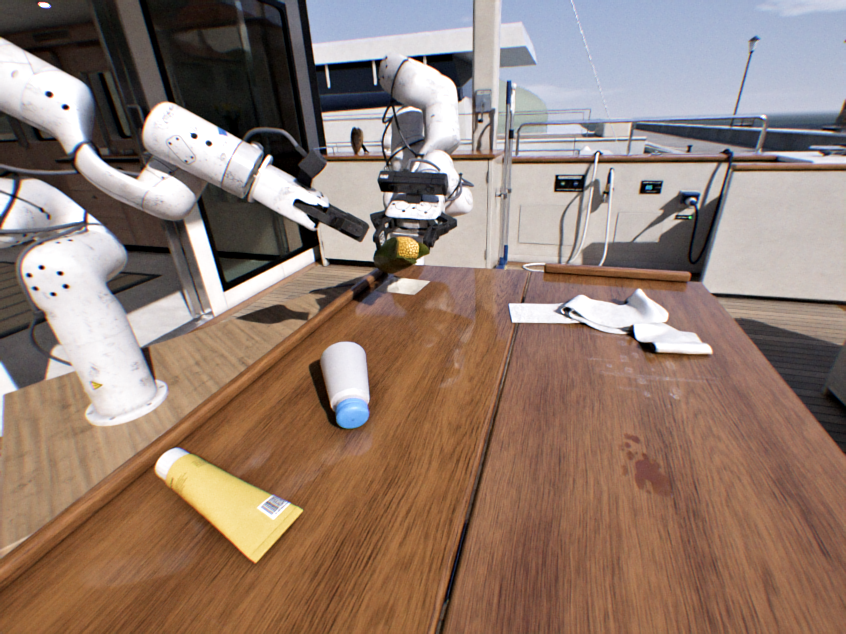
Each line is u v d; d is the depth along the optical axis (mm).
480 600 293
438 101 881
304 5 2942
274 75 3145
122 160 3308
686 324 667
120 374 672
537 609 286
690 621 276
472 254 2824
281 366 602
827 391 1566
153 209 560
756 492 368
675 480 383
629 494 371
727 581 299
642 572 307
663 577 303
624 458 410
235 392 531
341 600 297
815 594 289
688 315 697
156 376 814
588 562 315
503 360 586
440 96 882
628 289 811
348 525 353
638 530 338
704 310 713
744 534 332
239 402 526
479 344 632
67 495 551
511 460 412
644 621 277
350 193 2905
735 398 490
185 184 568
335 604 295
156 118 494
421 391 527
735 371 542
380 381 553
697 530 336
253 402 524
